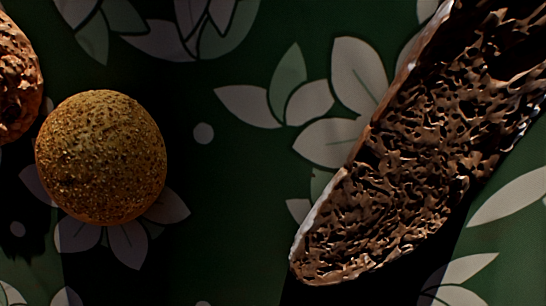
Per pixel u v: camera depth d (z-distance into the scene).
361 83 0.177
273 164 0.198
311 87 0.180
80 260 0.237
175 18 0.172
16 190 0.220
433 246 0.208
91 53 0.183
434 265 0.213
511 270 0.209
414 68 0.158
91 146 0.167
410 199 0.186
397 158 0.177
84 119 0.166
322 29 0.168
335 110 0.183
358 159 0.182
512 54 0.157
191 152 0.200
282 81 0.180
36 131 0.203
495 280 0.213
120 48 0.181
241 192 0.207
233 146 0.196
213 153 0.199
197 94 0.187
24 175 0.215
